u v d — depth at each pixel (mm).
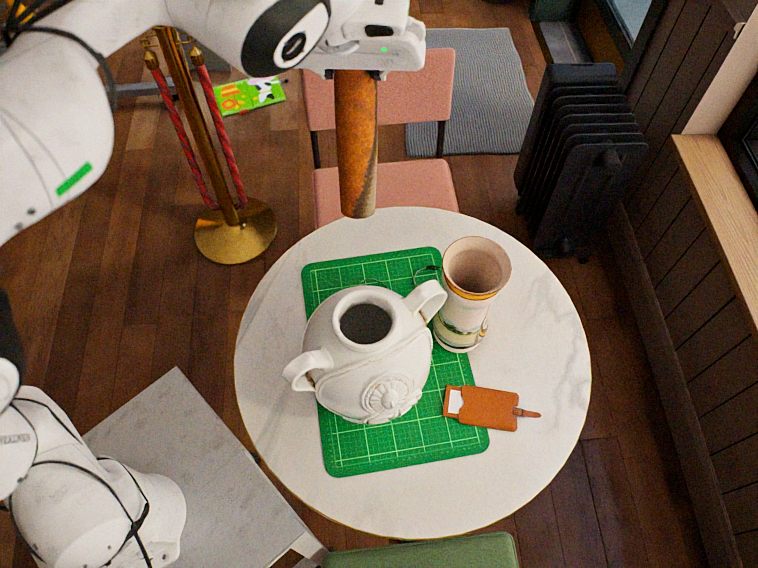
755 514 1379
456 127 2424
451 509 954
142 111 2492
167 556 898
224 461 985
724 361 1498
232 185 2271
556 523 1632
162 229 2163
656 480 1690
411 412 1037
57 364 1882
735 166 1565
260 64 513
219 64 2585
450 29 2763
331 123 1569
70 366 1879
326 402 887
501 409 1032
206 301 2006
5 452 500
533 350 1101
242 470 978
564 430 1021
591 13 2594
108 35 482
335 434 1016
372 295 844
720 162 1575
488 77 2588
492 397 1044
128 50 2714
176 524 908
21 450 523
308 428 1025
